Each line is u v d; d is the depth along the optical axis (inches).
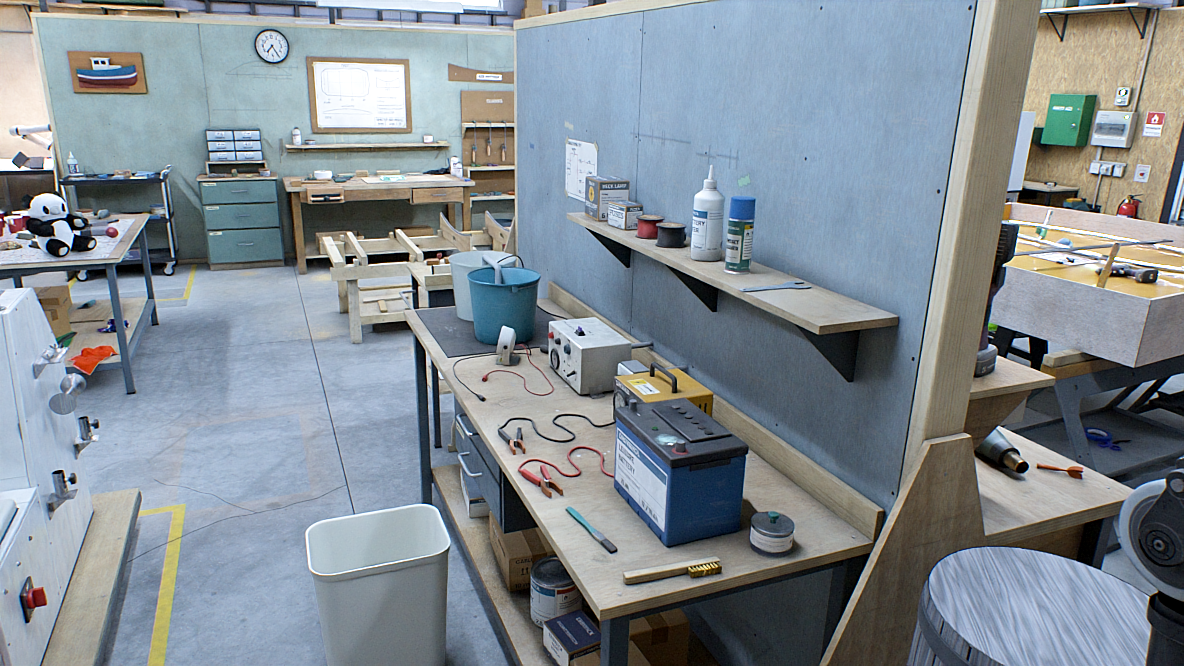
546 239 128.90
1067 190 291.47
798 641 74.17
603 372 89.01
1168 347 126.30
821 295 63.20
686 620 84.55
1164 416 176.13
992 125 50.80
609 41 99.33
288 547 121.34
